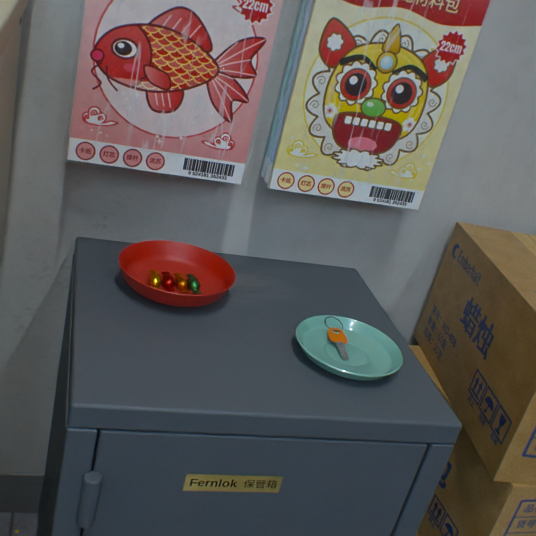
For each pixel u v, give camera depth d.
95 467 0.694
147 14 0.792
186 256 0.931
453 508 0.960
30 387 1.063
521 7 0.947
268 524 0.776
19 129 0.889
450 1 0.853
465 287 0.997
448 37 0.873
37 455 1.122
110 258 0.925
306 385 0.765
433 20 0.859
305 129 0.890
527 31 0.963
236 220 1.005
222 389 0.724
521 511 0.880
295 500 0.768
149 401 0.681
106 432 0.677
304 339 0.829
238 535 0.775
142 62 0.814
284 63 0.917
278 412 0.711
